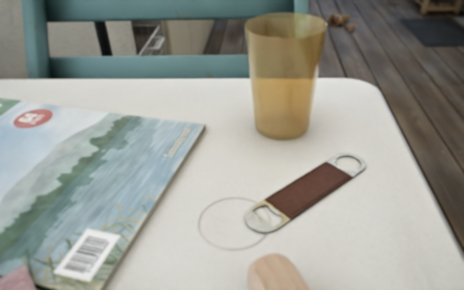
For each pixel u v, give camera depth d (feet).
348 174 1.127
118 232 0.959
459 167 4.939
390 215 1.001
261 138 1.307
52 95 1.618
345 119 1.388
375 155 1.210
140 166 1.171
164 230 0.983
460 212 4.304
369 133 1.311
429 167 4.958
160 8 1.909
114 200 1.053
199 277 0.866
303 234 0.958
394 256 0.896
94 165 1.183
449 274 0.852
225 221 1.002
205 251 0.925
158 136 1.301
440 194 4.547
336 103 1.485
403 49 8.160
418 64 7.524
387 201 1.043
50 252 0.915
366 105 1.465
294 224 0.986
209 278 0.863
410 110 6.121
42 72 1.907
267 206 1.038
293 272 0.774
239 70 1.929
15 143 1.295
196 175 1.158
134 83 1.686
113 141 1.286
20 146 1.280
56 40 3.716
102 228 0.971
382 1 11.094
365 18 9.907
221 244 0.940
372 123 1.361
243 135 1.326
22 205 1.049
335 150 1.238
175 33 5.136
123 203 1.042
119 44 3.699
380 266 0.875
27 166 1.190
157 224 1.001
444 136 5.513
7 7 3.570
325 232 0.961
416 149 5.279
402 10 10.348
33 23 1.840
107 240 0.939
